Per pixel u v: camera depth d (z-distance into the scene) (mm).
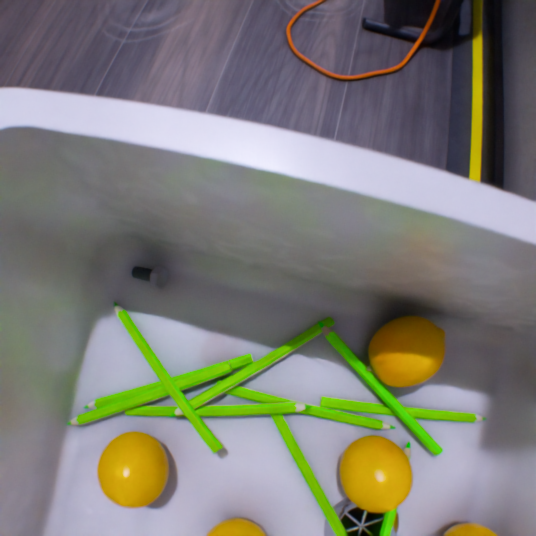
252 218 211
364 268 249
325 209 175
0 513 236
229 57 553
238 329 342
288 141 155
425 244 182
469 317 307
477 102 528
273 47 559
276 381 332
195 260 340
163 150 155
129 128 156
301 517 305
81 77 546
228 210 208
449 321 327
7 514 244
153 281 331
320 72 548
